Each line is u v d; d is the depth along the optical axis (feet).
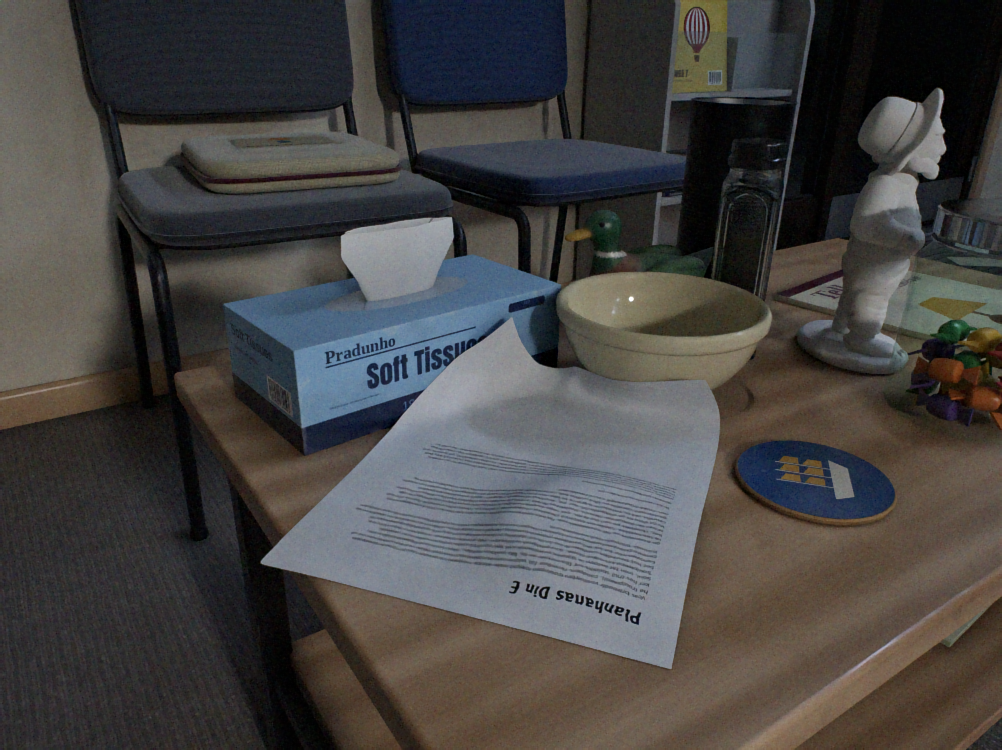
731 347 1.682
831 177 8.659
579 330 1.763
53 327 4.728
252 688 2.889
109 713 2.775
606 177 4.425
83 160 4.508
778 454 1.652
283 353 1.587
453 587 1.255
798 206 8.591
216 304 5.243
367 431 1.730
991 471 1.627
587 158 4.805
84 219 4.618
